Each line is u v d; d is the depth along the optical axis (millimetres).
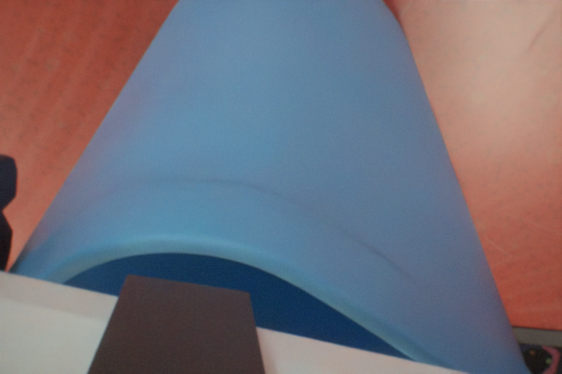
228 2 132
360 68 122
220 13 128
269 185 83
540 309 208
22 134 188
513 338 98
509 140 181
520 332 212
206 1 138
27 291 53
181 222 74
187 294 55
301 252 75
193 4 142
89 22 171
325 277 74
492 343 88
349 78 116
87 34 173
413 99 130
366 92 117
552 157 183
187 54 116
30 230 204
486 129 180
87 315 51
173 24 140
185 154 87
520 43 168
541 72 171
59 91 181
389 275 82
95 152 109
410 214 98
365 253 82
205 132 91
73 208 91
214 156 86
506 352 89
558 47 168
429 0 164
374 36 138
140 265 149
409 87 133
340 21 132
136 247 72
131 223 75
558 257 198
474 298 95
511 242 196
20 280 55
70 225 81
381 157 104
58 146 189
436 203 107
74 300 53
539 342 213
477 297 96
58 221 94
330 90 109
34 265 81
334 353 53
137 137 96
